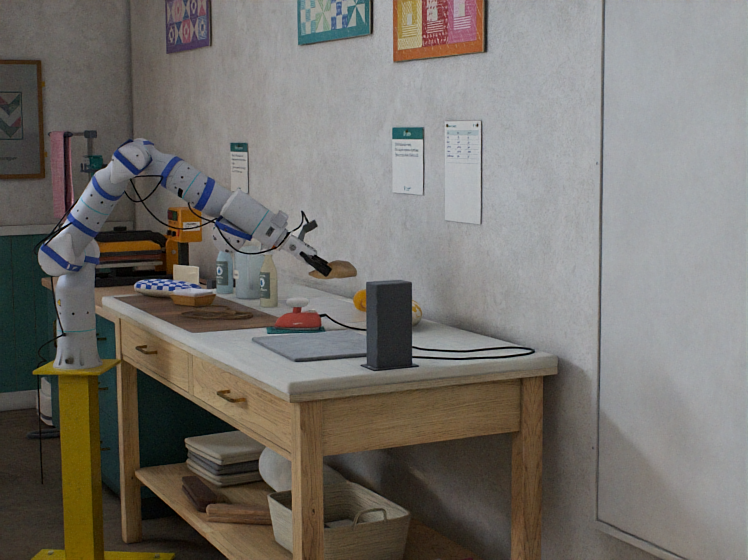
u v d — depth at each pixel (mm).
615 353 3036
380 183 4236
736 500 2682
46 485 5347
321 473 3053
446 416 3208
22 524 4818
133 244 5652
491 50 3558
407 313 3122
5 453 5883
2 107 6607
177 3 6053
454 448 3885
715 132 2675
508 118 3499
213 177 5767
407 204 4070
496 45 3532
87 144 6450
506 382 3277
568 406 3318
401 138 4071
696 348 2770
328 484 3868
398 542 3555
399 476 4236
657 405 2903
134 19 6783
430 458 4030
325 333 3589
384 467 4336
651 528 2949
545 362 3270
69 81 6758
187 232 5514
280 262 5088
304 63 4753
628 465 3015
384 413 3129
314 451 3039
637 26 2888
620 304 3007
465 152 3712
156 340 4089
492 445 3679
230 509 3942
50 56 6700
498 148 3555
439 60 3828
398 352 3123
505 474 3623
